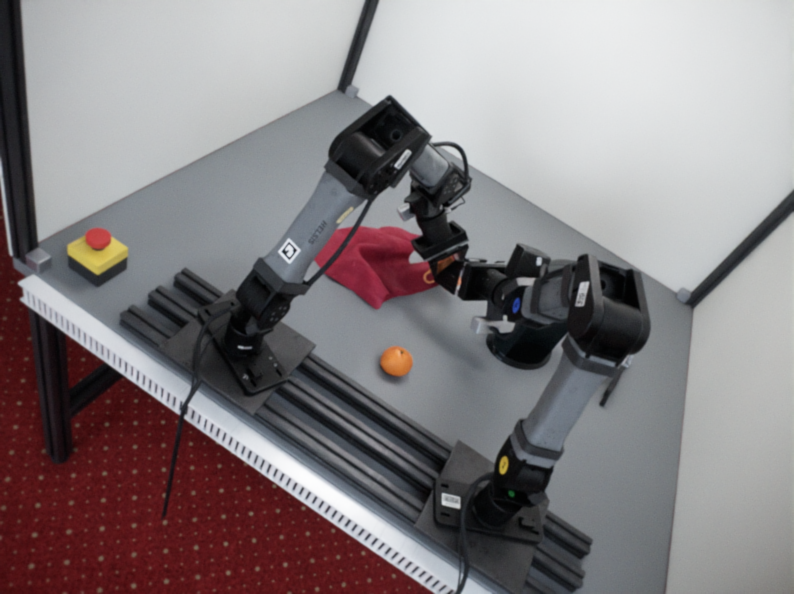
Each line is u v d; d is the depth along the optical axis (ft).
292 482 2.973
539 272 3.404
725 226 5.057
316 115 5.393
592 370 2.476
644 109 4.847
